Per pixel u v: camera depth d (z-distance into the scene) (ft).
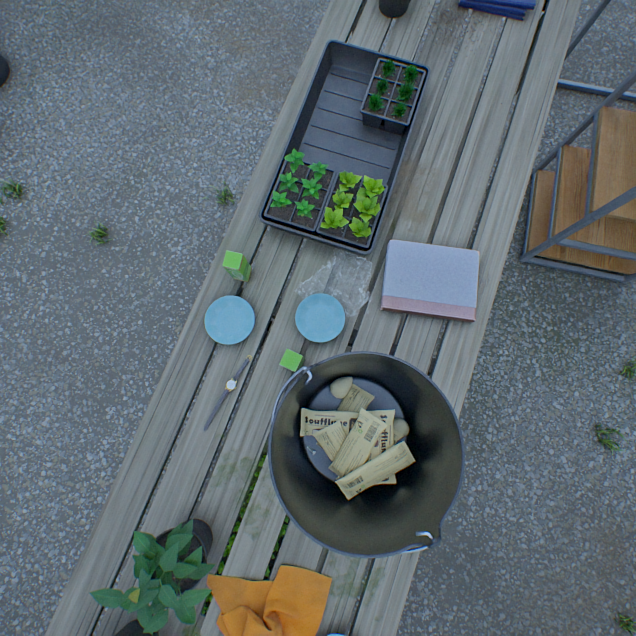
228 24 6.447
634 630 4.708
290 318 2.878
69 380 5.285
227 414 2.740
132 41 6.375
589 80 6.249
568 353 5.374
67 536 4.900
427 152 3.153
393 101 3.020
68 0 6.535
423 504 2.137
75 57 6.311
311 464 2.651
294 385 2.065
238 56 6.323
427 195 3.078
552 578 4.819
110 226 5.730
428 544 1.840
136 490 2.639
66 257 5.633
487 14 3.424
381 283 2.933
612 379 5.305
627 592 4.790
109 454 5.096
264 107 6.135
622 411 5.221
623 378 5.308
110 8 6.505
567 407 5.230
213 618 2.488
